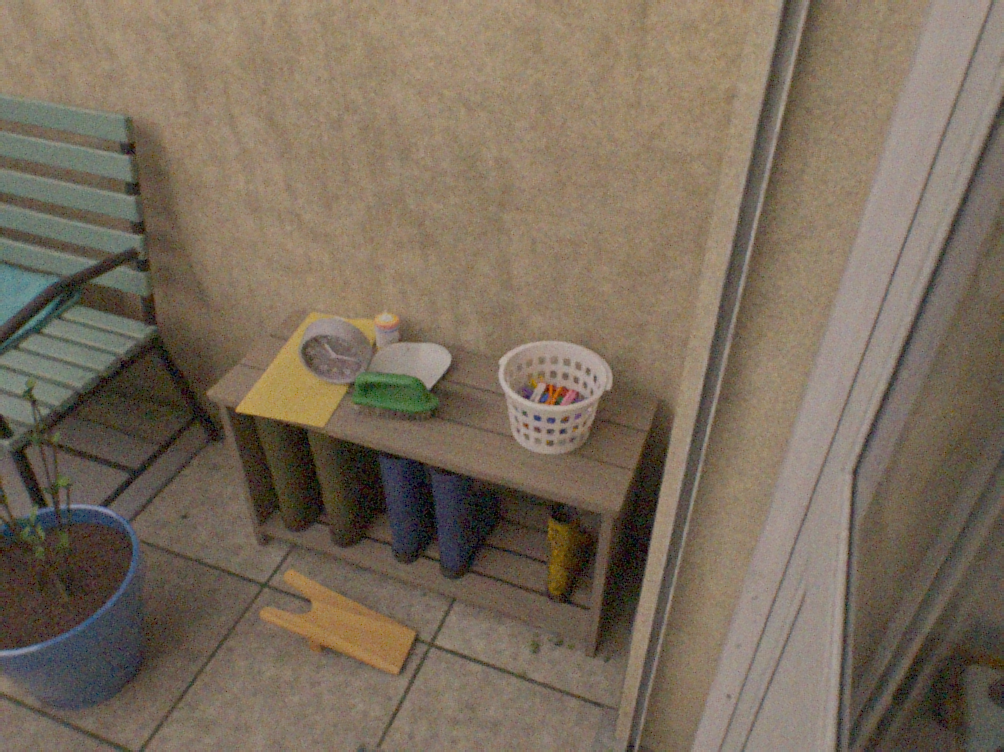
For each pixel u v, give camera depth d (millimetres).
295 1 1342
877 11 661
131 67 1550
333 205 1570
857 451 741
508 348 1624
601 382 1399
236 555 1810
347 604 1642
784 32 692
